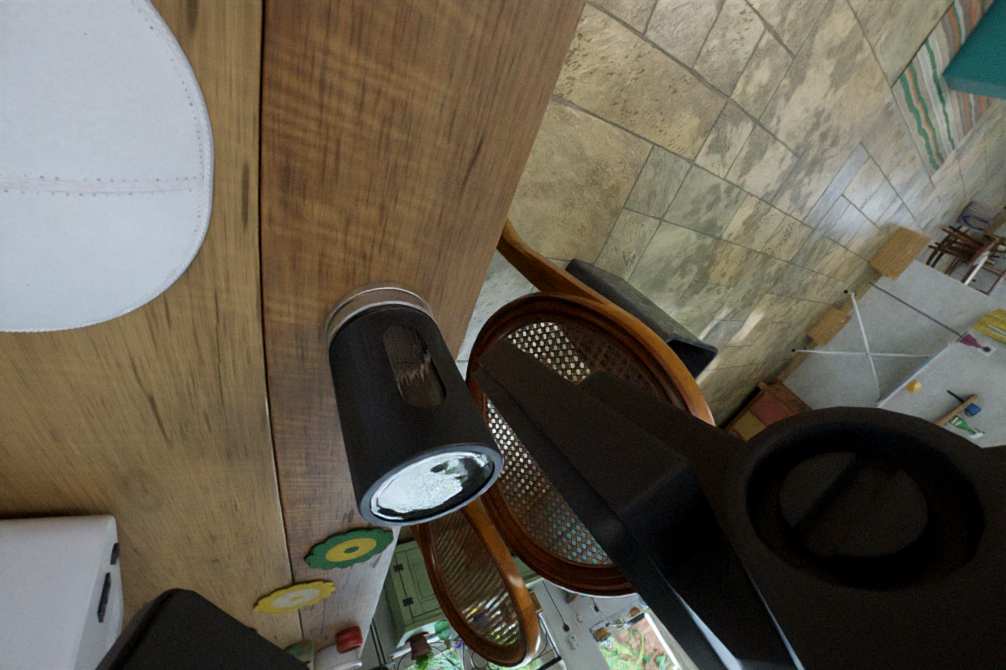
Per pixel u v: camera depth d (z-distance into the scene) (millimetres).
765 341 2879
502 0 132
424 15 125
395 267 194
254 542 307
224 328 172
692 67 1008
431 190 174
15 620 140
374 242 179
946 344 2444
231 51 109
